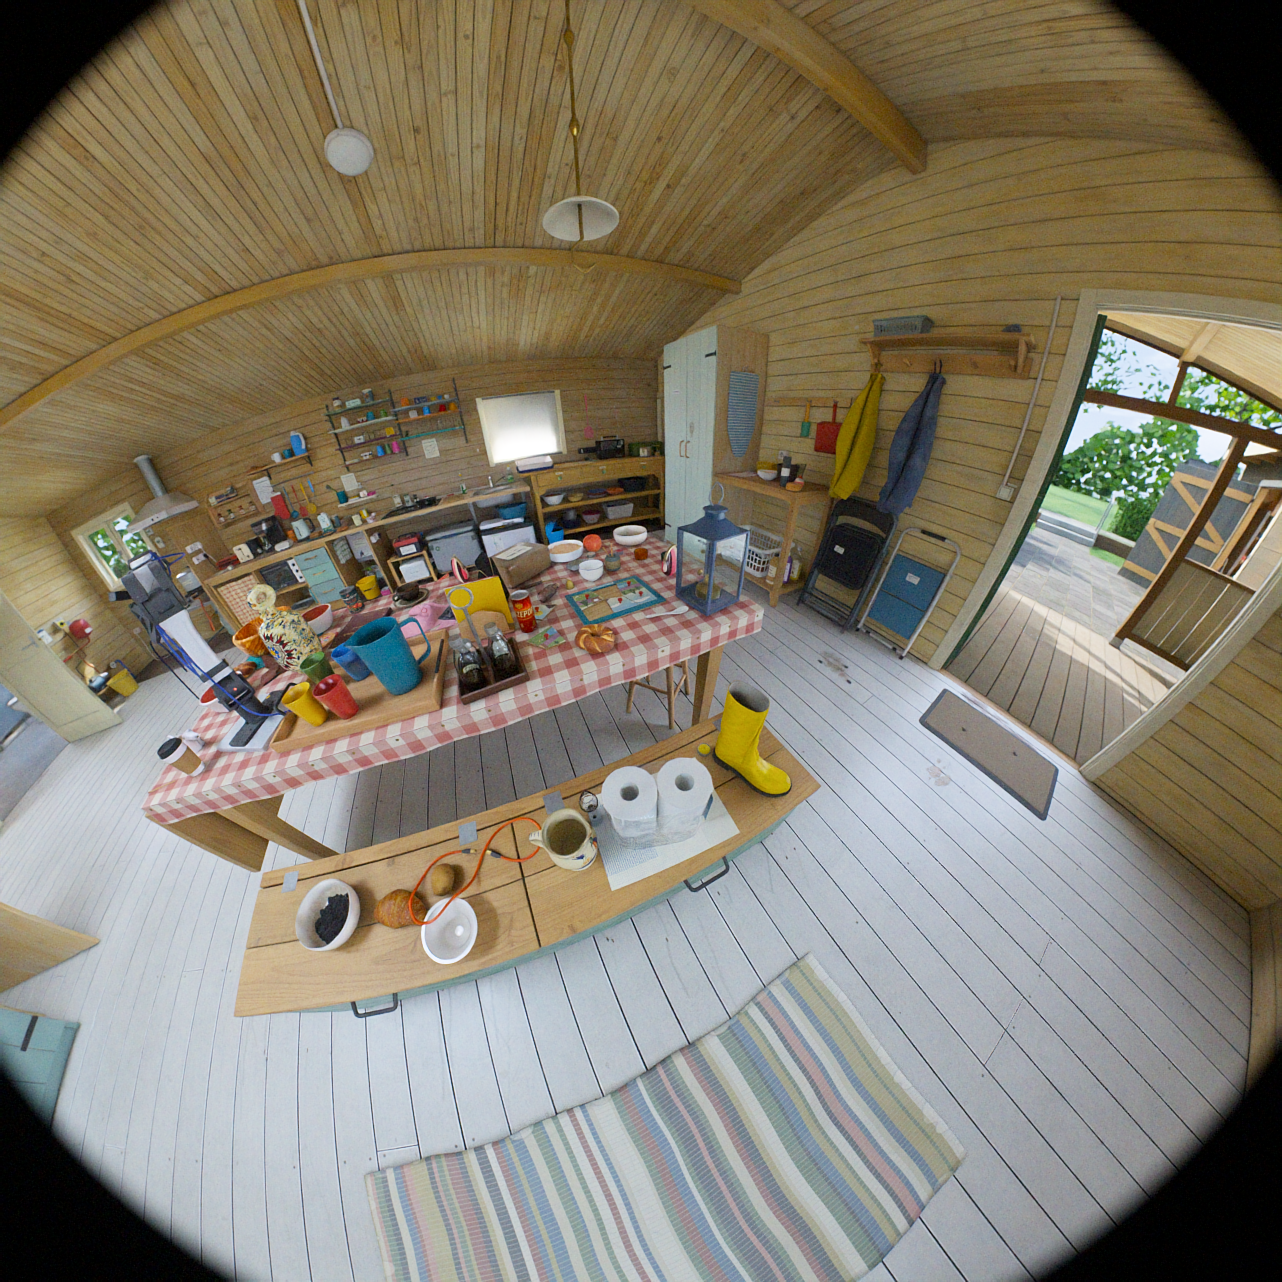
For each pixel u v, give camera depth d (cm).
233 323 89.2
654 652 78.9
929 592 145.2
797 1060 42.7
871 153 65.0
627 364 309.5
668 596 99.8
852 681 156.5
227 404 144.8
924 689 144.5
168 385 93.2
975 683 141.6
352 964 38.2
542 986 63.2
